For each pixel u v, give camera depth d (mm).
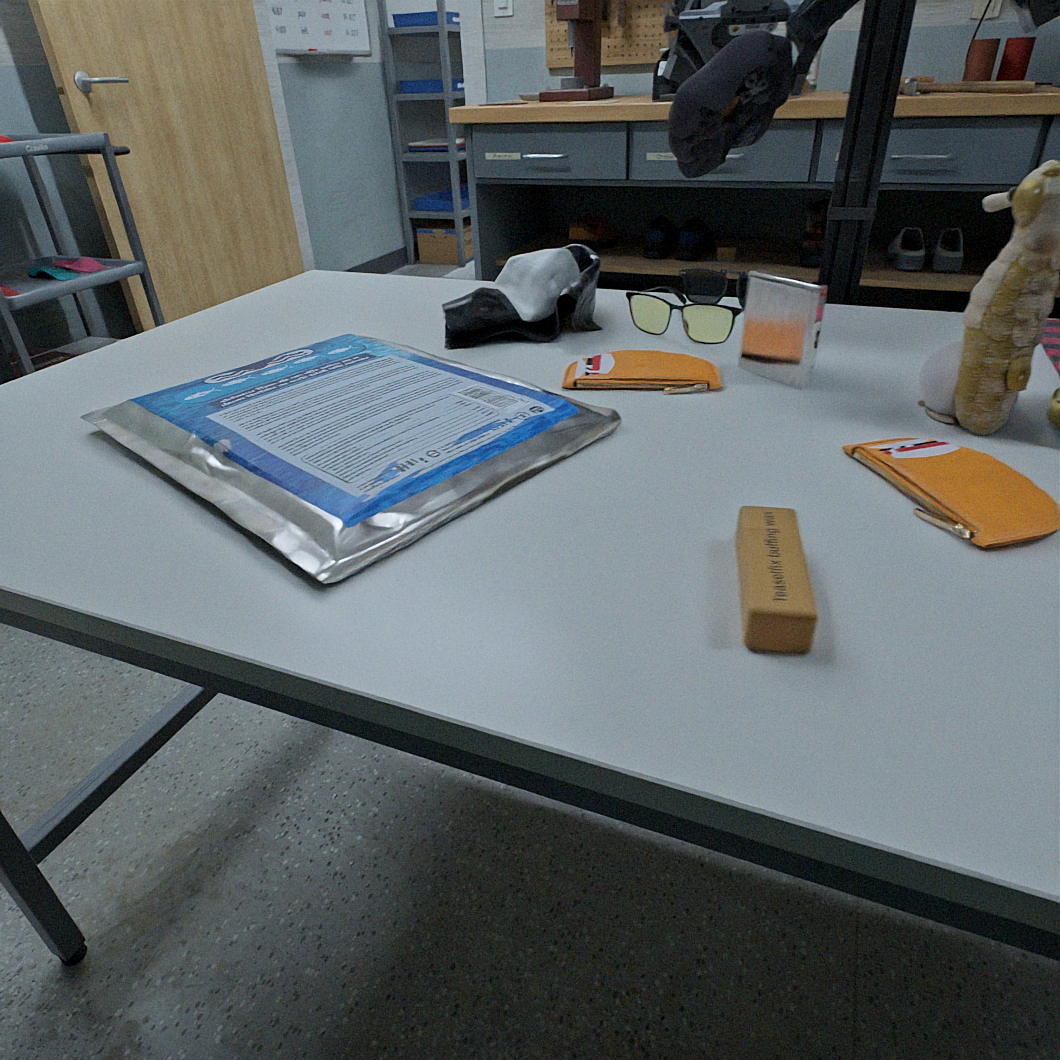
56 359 2208
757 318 705
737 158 1844
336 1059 859
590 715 353
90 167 2343
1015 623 399
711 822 319
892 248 2176
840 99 1711
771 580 393
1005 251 533
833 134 1774
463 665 385
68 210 2501
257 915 1011
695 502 521
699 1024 878
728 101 692
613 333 860
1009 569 441
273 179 3060
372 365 694
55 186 2446
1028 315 533
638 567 456
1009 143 1659
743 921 981
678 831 346
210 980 940
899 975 917
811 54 716
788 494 526
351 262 3991
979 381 566
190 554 486
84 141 2028
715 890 1019
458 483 519
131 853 1100
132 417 633
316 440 558
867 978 915
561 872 1050
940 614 407
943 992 898
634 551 471
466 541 488
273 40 3195
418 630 411
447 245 4398
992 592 422
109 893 1046
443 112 4589
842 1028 869
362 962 953
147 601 443
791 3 743
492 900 1018
